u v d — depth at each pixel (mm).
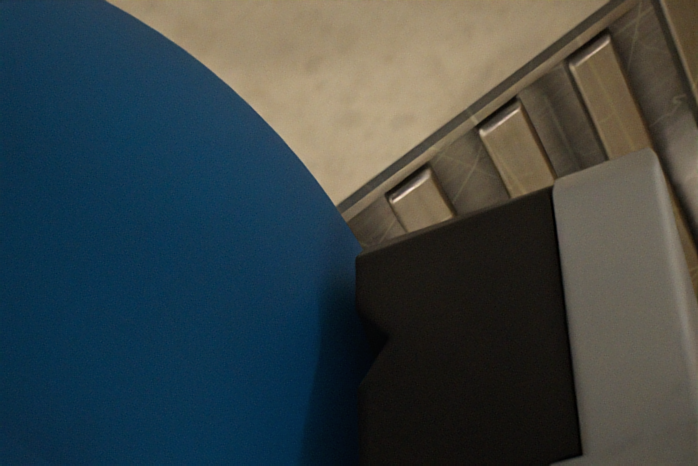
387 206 370
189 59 97
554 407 80
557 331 82
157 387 80
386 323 87
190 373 82
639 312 81
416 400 83
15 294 79
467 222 89
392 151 286
